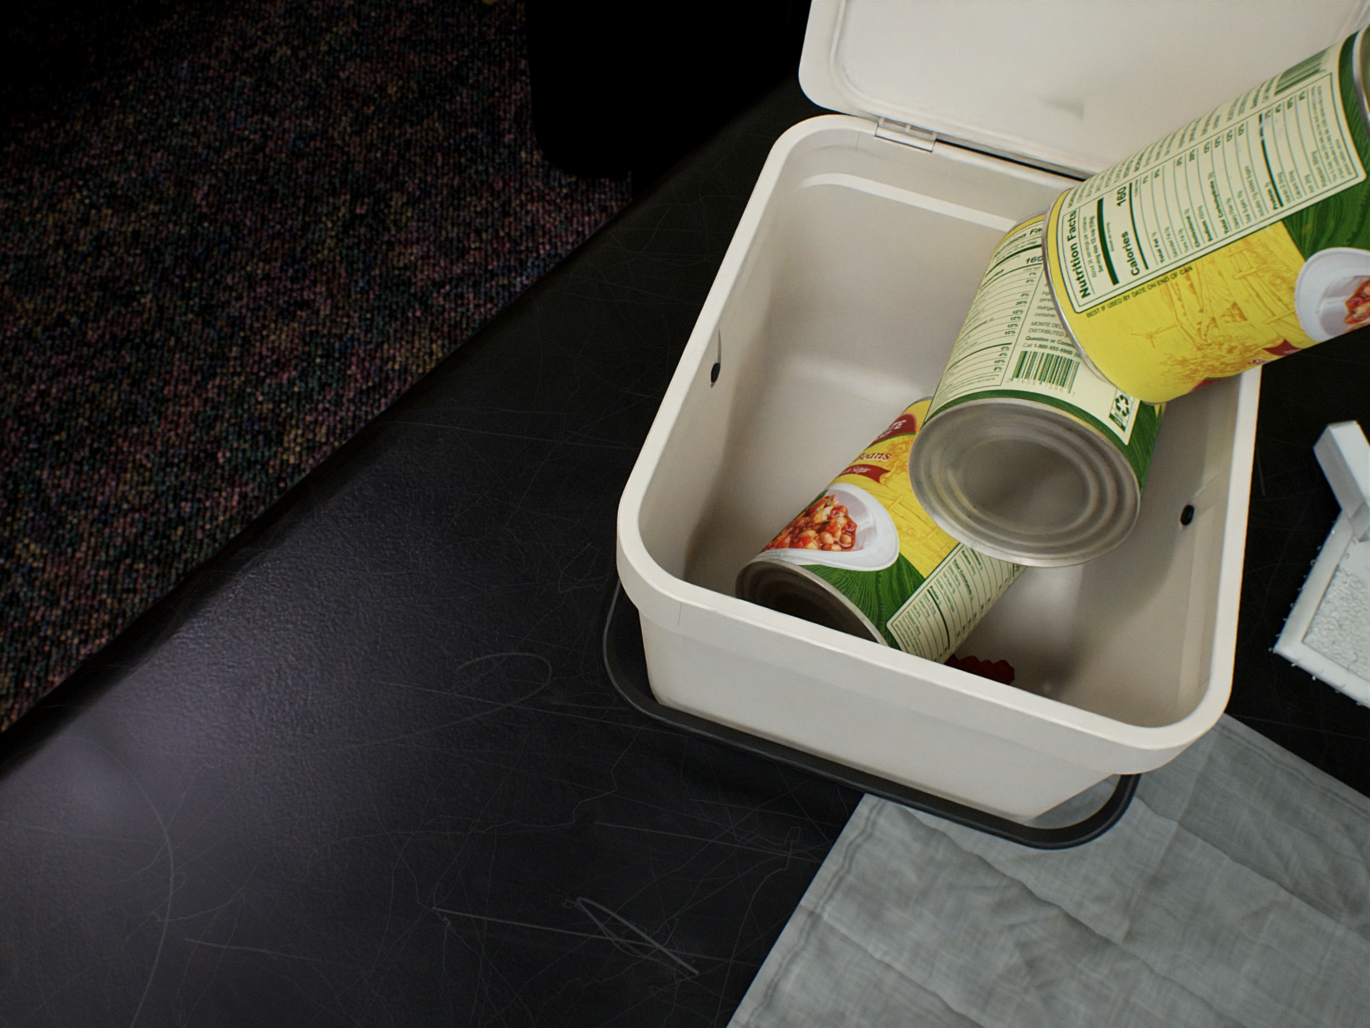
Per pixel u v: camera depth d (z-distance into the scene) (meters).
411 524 0.557
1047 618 0.543
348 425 1.442
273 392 1.457
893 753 0.458
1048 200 0.473
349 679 0.525
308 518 0.558
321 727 0.515
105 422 1.432
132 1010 0.466
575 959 0.480
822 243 0.527
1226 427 0.432
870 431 0.581
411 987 0.473
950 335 0.550
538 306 0.613
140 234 1.546
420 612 0.538
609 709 0.522
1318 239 0.358
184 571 1.358
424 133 1.631
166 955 0.475
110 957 0.474
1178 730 0.373
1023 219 0.486
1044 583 0.551
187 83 1.653
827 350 0.586
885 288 0.539
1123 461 0.411
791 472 0.570
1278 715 0.532
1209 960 0.487
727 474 0.559
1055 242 0.418
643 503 0.406
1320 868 0.504
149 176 1.585
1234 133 0.375
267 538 0.555
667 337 0.604
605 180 1.609
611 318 0.609
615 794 0.507
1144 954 0.487
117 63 1.663
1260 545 0.566
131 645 0.532
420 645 0.532
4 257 1.524
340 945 0.479
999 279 0.466
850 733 0.454
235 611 0.538
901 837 0.503
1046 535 0.452
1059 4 0.435
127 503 1.390
